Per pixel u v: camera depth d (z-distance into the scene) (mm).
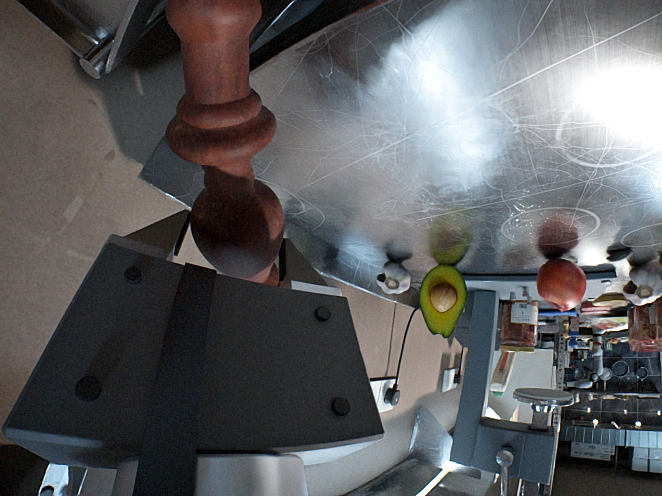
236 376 62
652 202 168
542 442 282
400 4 99
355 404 73
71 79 182
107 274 61
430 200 236
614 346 3410
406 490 449
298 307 97
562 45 96
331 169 225
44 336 136
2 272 120
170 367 52
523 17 92
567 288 266
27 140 148
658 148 124
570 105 120
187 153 83
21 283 131
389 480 487
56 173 170
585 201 188
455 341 979
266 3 416
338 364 84
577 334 724
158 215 256
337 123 173
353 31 114
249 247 115
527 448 287
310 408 65
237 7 70
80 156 190
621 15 77
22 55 141
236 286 89
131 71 238
